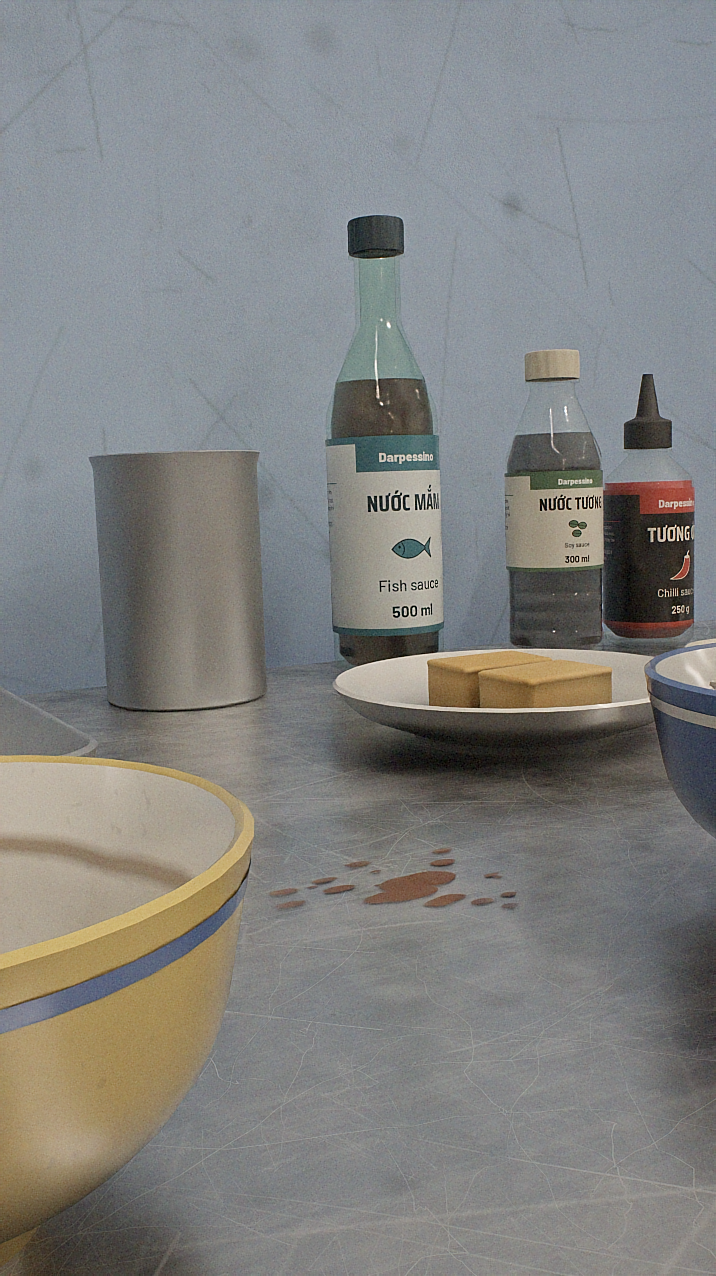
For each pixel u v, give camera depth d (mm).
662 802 401
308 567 788
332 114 764
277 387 765
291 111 751
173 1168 195
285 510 777
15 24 672
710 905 304
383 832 378
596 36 849
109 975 139
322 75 758
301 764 475
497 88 816
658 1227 175
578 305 865
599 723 446
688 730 283
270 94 744
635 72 867
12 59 673
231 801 192
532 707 474
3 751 481
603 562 708
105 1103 145
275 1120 208
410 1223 178
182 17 714
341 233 775
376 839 371
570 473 680
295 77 750
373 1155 196
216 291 741
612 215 871
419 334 808
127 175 708
